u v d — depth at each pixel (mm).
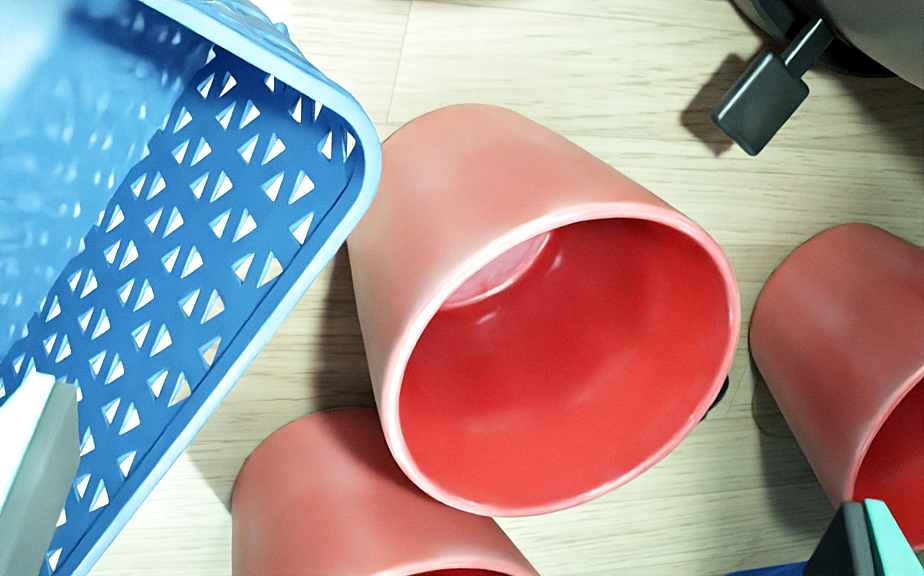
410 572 353
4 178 368
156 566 465
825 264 433
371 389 443
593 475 359
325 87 252
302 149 296
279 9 366
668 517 515
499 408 384
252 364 427
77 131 365
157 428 300
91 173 373
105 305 351
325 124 287
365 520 375
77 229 381
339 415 435
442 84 389
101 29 352
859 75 394
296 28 370
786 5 381
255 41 248
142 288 337
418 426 356
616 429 366
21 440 95
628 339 376
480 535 372
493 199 319
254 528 406
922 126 440
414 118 393
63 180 372
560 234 412
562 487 358
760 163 431
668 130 415
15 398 99
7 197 371
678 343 357
